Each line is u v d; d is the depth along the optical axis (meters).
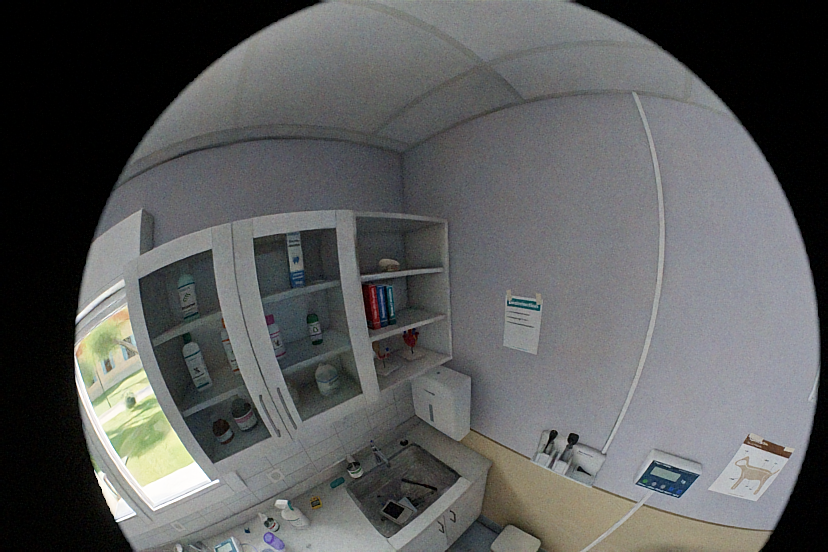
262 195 0.486
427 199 0.865
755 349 0.183
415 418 1.434
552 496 0.915
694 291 0.331
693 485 0.372
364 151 0.704
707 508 0.289
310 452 0.904
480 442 1.171
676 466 0.408
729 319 0.255
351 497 0.905
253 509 0.636
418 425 1.453
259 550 0.478
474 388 1.065
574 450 0.735
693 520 0.334
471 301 0.907
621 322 0.530
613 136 0.303
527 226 0.633
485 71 0.265
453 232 0.843
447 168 0.732
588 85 0.212
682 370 0.410
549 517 0.970
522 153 0.522
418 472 1.283
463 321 0.974
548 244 0.611
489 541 1.303
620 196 0.393
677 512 0.413
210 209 0.346
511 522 1.239
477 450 1.215
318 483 0.946
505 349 0.869
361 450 1.142
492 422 1.054
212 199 0.335
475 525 1.455
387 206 0.909
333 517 0.779
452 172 0.726
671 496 0.414
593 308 0.582
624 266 0.470
